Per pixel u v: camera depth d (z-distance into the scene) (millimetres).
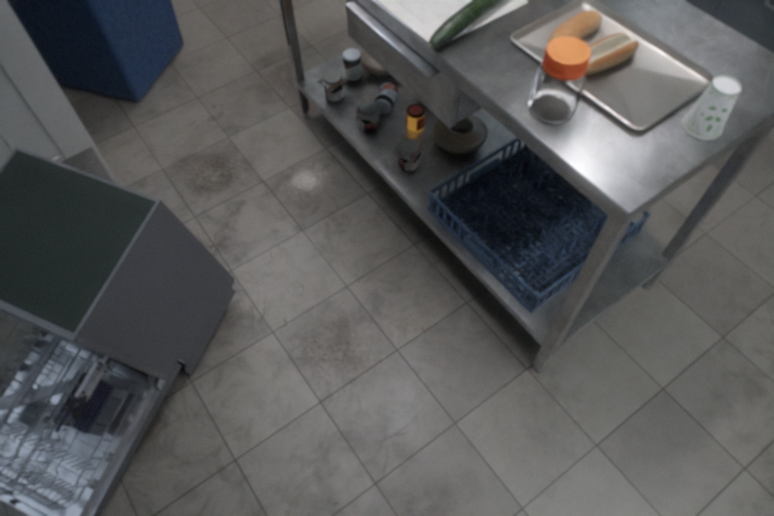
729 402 1808
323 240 2162
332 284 2059
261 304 2019
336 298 2028
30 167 1493
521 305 1778
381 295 2032
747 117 1225
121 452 1668
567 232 1907
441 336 1944
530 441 1752
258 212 2238
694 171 1171
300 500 1670
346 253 2129
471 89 1312
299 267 2099
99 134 2477
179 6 2961
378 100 2182
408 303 2013
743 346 1909
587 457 1724
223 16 2911
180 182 2325
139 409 1696
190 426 1791
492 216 1947
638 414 1792
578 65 1097
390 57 1557
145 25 2467
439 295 2029
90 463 1611
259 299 2030
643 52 1341
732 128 1209
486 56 1344
